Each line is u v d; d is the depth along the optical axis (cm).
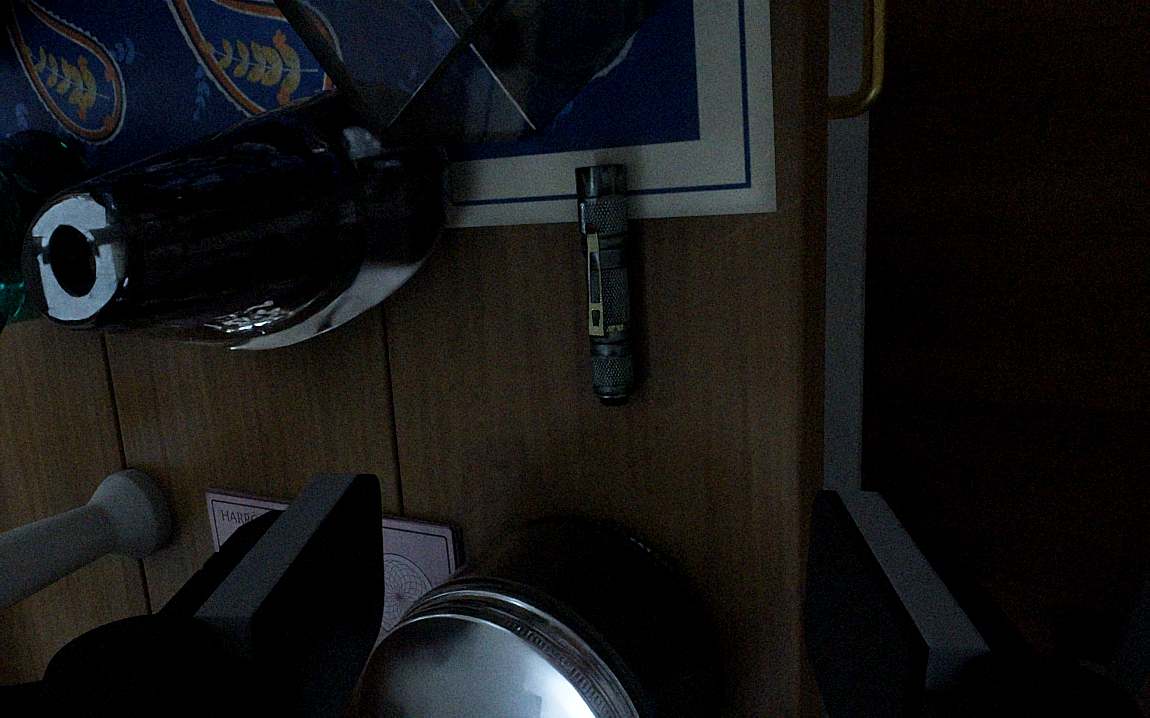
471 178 30.7
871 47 34.9
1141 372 90.9
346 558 10.1
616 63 27.5
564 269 29.9
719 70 26.1
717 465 28.9
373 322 34.2
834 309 84.8
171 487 42.1
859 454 87.3
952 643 7.6
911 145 96.1
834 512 10.1
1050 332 93.9
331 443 36.7
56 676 6.8
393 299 33.5
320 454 37.1
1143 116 86.1
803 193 25.9
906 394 102.1
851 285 83.6
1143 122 86.2
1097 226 89.9
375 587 11.4
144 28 36.3
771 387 27.5
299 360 36.5
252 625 7.8
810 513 29.0
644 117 27.4
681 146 27.1
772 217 26.3
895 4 93.8
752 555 29.1
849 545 9.5
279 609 8.0
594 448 30.9
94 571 46.6
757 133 26.0
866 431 105.2
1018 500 99.1
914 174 96.6
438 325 32.8
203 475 40.8
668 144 27.3
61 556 38.7
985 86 91.7
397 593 36.2
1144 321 89.8
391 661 27.4
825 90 27.3
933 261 97.7
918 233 97.7
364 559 10.8
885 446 104.5
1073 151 89.4
